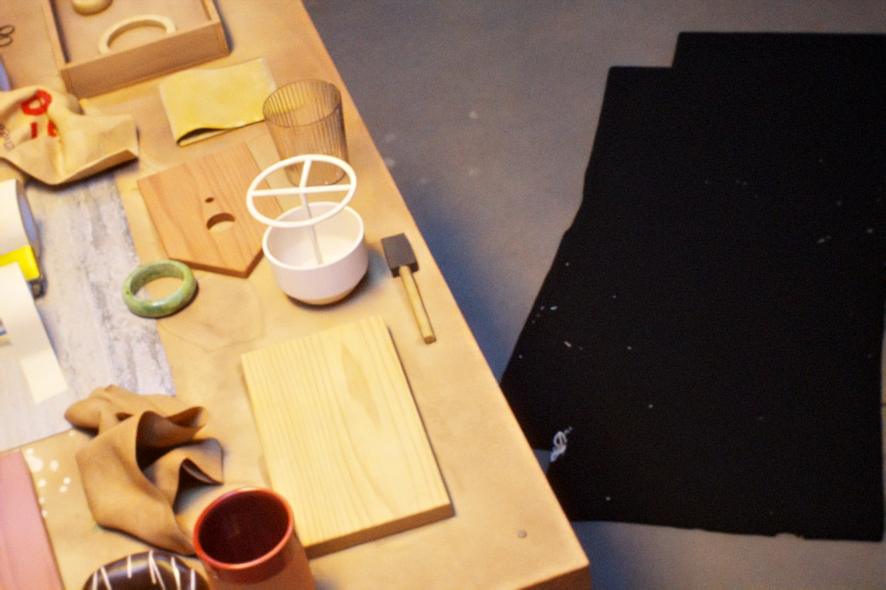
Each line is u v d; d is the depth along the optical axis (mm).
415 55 3440
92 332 1604
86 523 1415
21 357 1560
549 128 3167
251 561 1324
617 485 2447
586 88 3246
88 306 1636
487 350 2728
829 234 2787
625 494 2432
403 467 1376
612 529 2398
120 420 1433
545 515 1336
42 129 1850
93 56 1906
